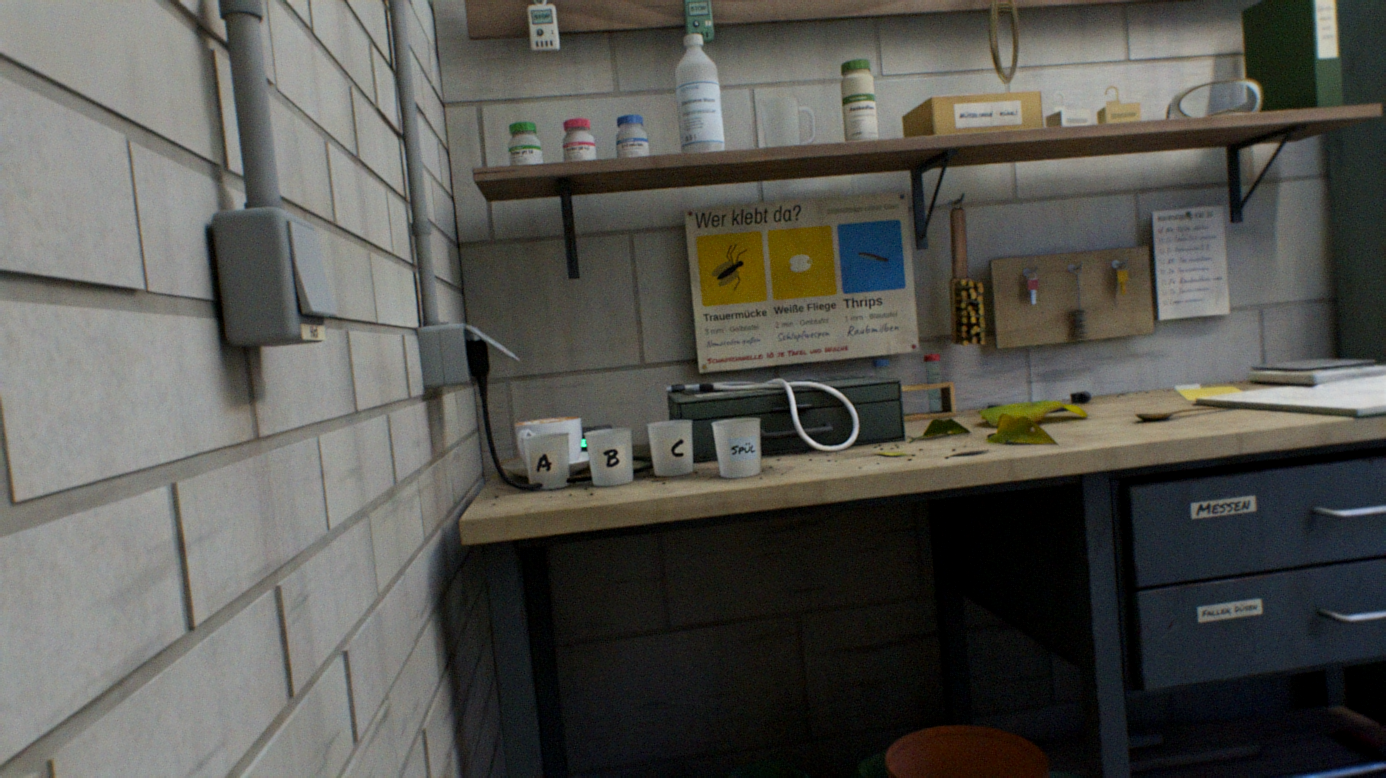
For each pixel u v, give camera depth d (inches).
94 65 16.32
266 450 23.21
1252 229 72.68
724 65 67.16
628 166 57.59
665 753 68.85
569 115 65.91
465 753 47.05
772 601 69.41
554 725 64.57
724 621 69.09
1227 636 47.17
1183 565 46.70
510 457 66.52
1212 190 72.13
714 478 46.88
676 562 68.40
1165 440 45.83
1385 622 48.21
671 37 66.61
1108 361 71.69
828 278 67.33
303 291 21.10
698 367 67.91
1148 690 46.87
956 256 67.31
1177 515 46.54
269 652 21.79
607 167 57.44
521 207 65.80
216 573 19.20
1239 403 54.86
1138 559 46.39
